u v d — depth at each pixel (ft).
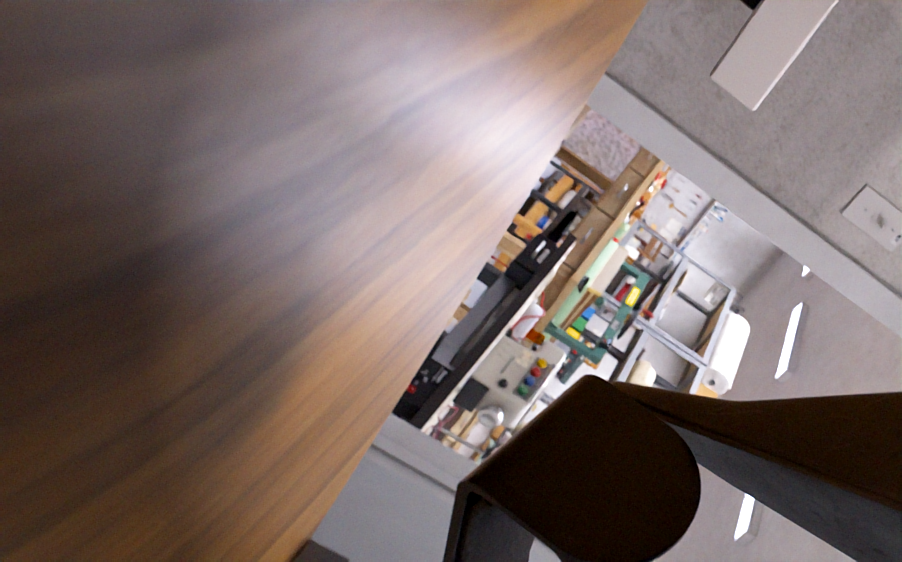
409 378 1.205
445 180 0.564
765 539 18.384
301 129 0.302
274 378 0.506
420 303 0.825
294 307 0.443
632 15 0.834
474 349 7.970
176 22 0.206
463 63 0.426
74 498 0.372
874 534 0.367
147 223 0.255
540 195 18.800
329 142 0.334
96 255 0.246
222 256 0.316
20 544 0.369
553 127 0.845
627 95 4.101
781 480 0.373
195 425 0.431
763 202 4.318
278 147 0.295
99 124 0.209
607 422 0.382
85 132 0.208
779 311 30.948
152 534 0.517
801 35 1.278
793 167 4.221
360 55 0.306
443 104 0.441
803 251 4.450
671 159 4.262
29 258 0.226
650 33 3.947
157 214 0.256
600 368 36.727
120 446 0.366
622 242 17.807
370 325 0.667
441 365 7.696
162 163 0.240
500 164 0.712
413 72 0.368
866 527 0.363
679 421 0.392
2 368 0.255
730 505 21.858
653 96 4.126
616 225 13.564
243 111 0.258
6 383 0.263
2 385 0.262
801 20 1.265
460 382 7.614
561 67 0.672
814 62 3.897
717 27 3.878
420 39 0.349
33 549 0.384
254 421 0.535
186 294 0.311
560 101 0.778
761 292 36.164
